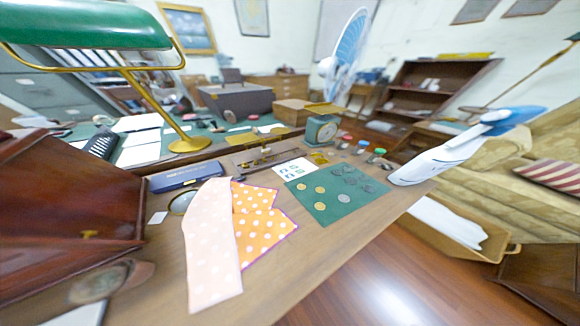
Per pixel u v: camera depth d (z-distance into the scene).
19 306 0.167
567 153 0.762
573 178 0.605
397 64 1.659
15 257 0.126
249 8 1.650
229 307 0.165
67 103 1.243
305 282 0.184
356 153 0.444
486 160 0.738
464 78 1.321
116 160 0.387
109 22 0.218
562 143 0.766
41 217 0.144
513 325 0.558
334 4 1.796
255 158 0.399
